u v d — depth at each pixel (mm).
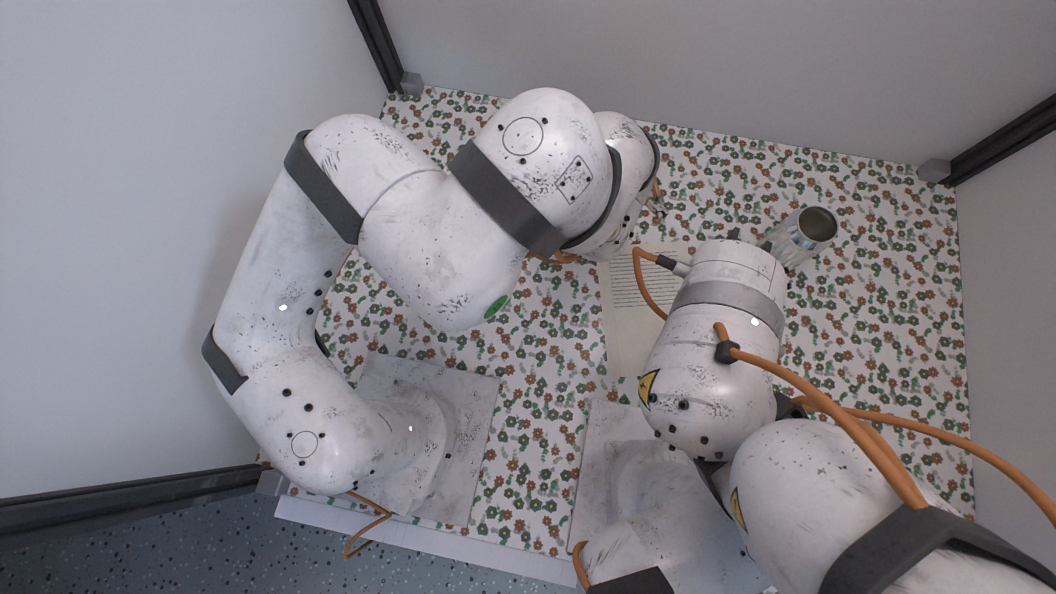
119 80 333
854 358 615
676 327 280
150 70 354
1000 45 496
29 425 318
